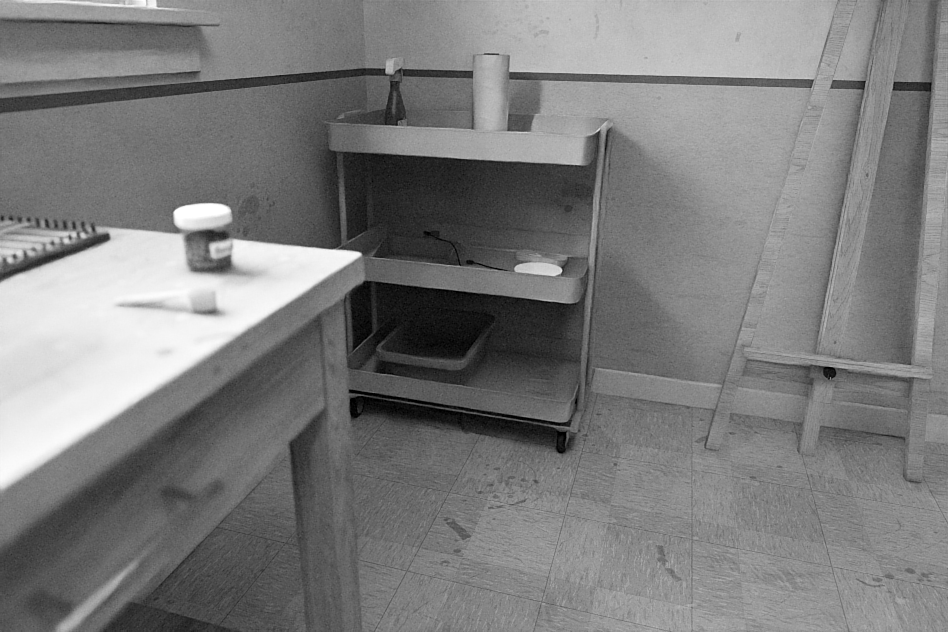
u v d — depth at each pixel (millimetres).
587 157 1650
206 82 1475
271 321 668
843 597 1497
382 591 1497
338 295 800
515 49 2045
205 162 1503
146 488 557
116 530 530
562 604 1469
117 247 862
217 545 1626
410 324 2264
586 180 2120
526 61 2048
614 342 2280
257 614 1434
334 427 879
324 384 842
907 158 1854
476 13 2041
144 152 1328
